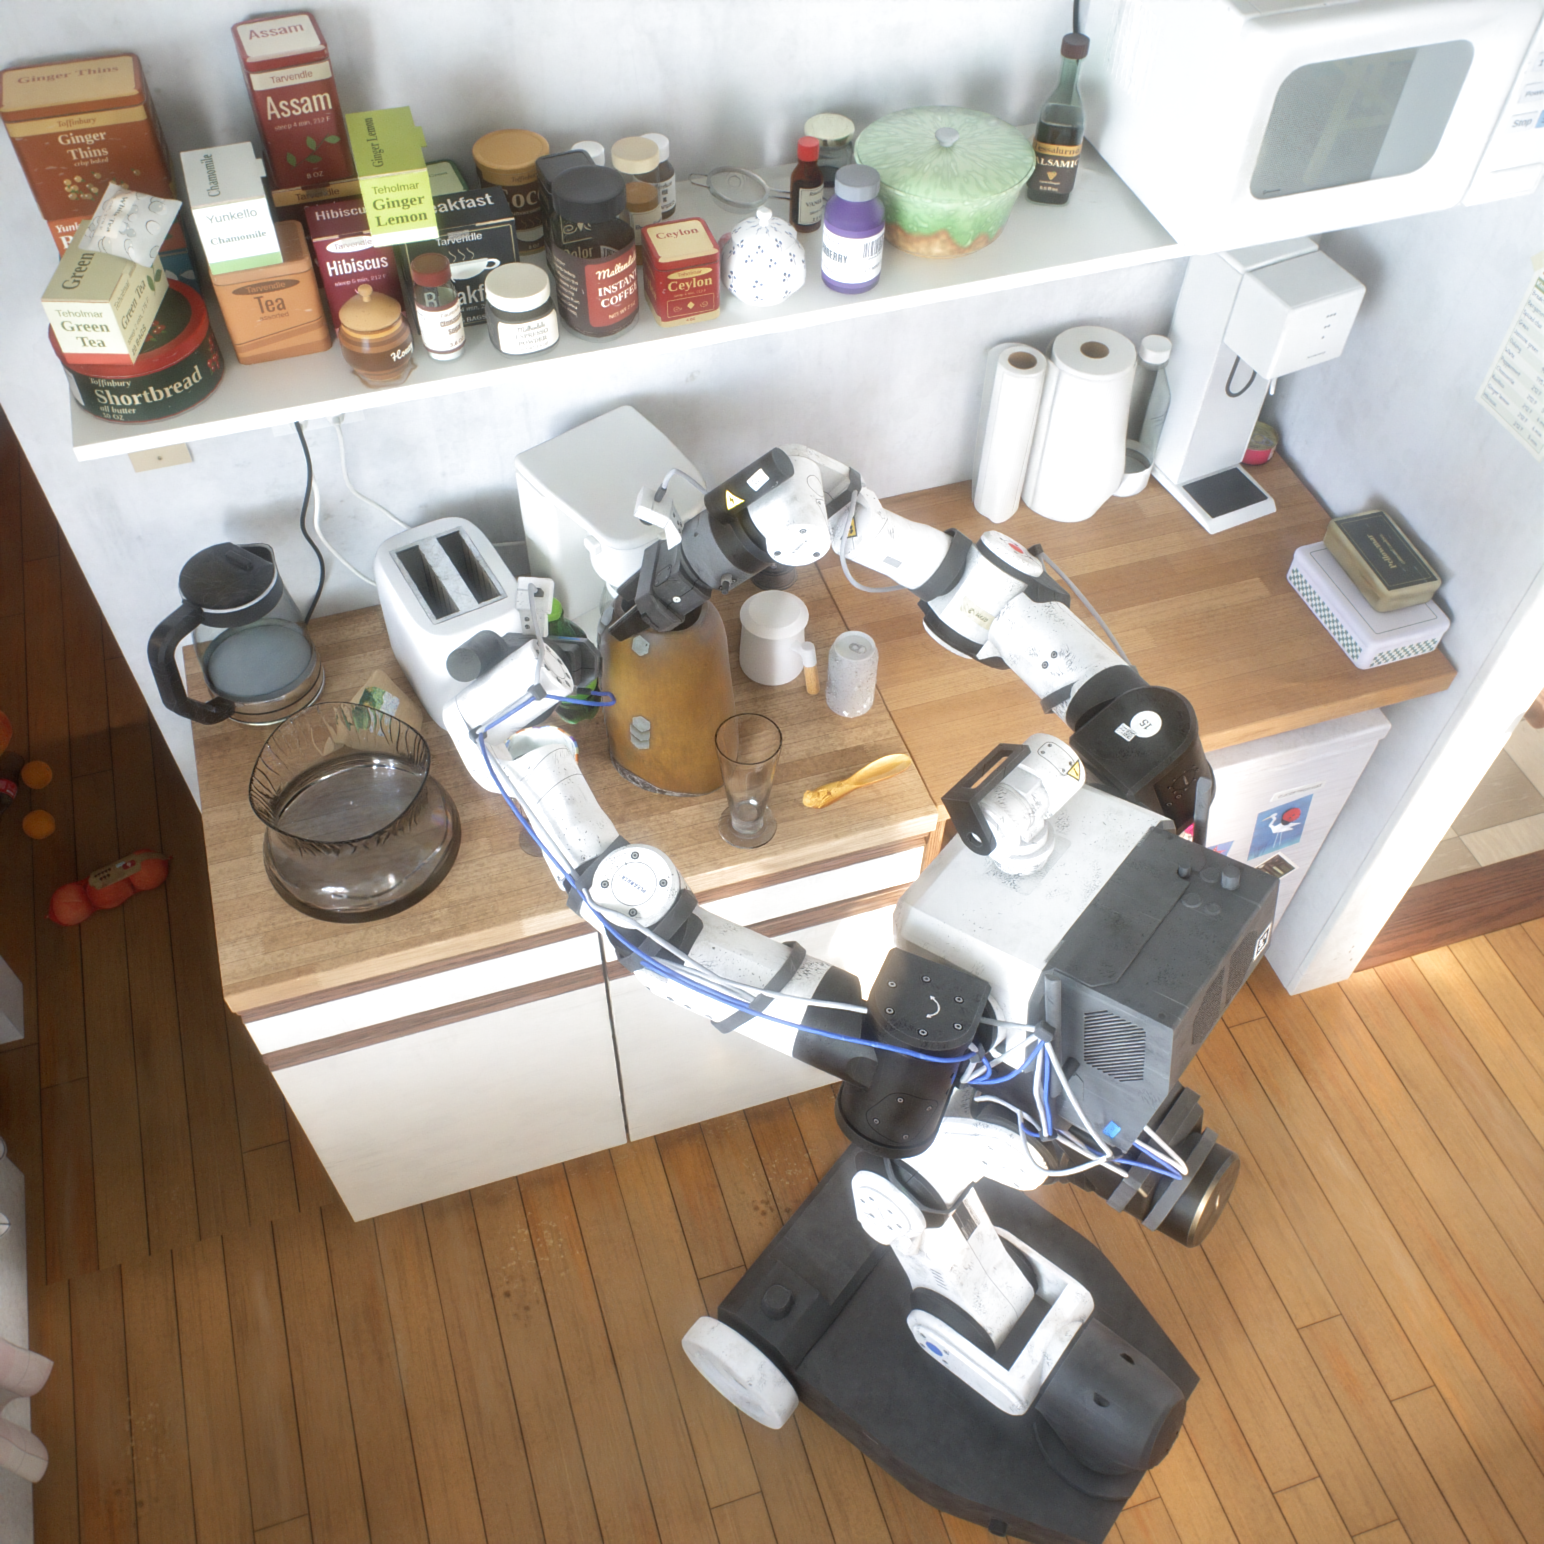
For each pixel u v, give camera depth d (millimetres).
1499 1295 2488
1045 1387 2106
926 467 2328
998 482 2251
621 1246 2526
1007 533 2300
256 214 1460
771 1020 1219
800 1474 2307
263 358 1582
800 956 1313
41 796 3101
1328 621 2165
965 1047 1259
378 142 1487
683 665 1782
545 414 2023
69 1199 2568
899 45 1765
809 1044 1291
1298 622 2188
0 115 1432
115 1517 2261
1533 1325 2458
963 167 1647
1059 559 2265
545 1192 2583
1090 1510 2124
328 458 1969
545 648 1470
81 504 1907
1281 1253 2528
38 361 1738
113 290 1414
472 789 1984
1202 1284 2495
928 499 2346
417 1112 2204
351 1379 2388
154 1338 2425
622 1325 2445
